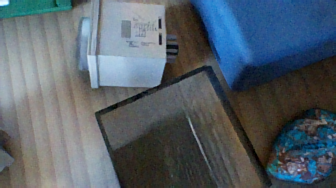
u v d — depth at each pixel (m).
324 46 0.264
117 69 0.256
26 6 0.287
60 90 0.274
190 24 0.317
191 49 0.306
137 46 0.246
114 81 0.272
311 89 0.304
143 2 0.320
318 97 0.302
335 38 0.260
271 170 0.250
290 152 0.251
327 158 0.249
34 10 0.295
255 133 0.280
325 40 0.256
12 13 0.292
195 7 0.295
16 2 0.280
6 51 0.282
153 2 0.322
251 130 0.281
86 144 0.259
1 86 0.269
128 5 0.259
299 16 0.255
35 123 0.261
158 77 0.269
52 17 0.301
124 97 0.278
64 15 0.304
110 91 0.279
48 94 0.271
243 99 0.292
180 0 0.327
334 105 0.300
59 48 0.289
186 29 0.314
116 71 0.258
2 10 0.284
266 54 0.239
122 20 0.253
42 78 0.276
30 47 0.286
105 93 0.278
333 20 0.258
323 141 0.254
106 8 0.255
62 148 0.256
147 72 0.261
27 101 0.267
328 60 0.319
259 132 0.281
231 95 0.292
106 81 0.271
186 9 0.323
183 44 0.307
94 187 0.247
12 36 0.289
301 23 0.253
